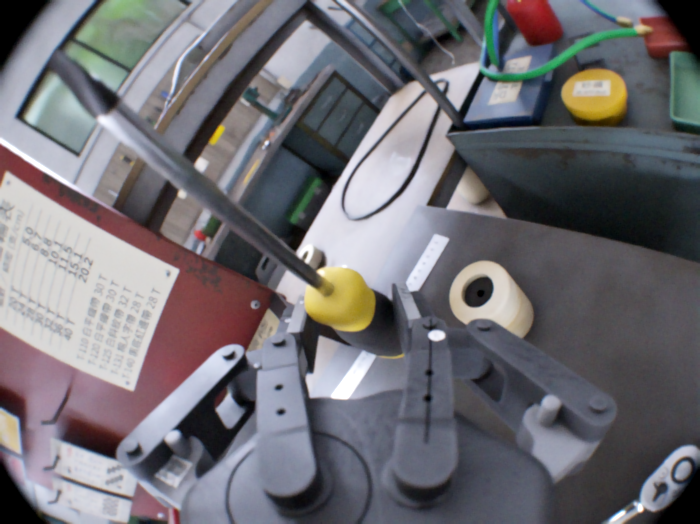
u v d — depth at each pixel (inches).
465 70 20.00
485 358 3.57
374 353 6.74
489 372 3.70
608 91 7.49
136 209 9.56
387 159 22.77
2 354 5.77
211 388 3.11
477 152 15.09
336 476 2.01
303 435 2.11
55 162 55.64
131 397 9.35
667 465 2.85
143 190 9.53
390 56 102.33
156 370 9.78
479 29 15.59
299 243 89.89
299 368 3.34
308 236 27.46
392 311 5.73
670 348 4.65
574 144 9.69
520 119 11.49
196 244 86.59
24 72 38.62
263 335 10.82
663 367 4.63
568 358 7.13
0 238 5.38
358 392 13.08
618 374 5.68
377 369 12.91
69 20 41.33
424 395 2.50
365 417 2.62
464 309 7.91
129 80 61.54
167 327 9.74
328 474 2.00
